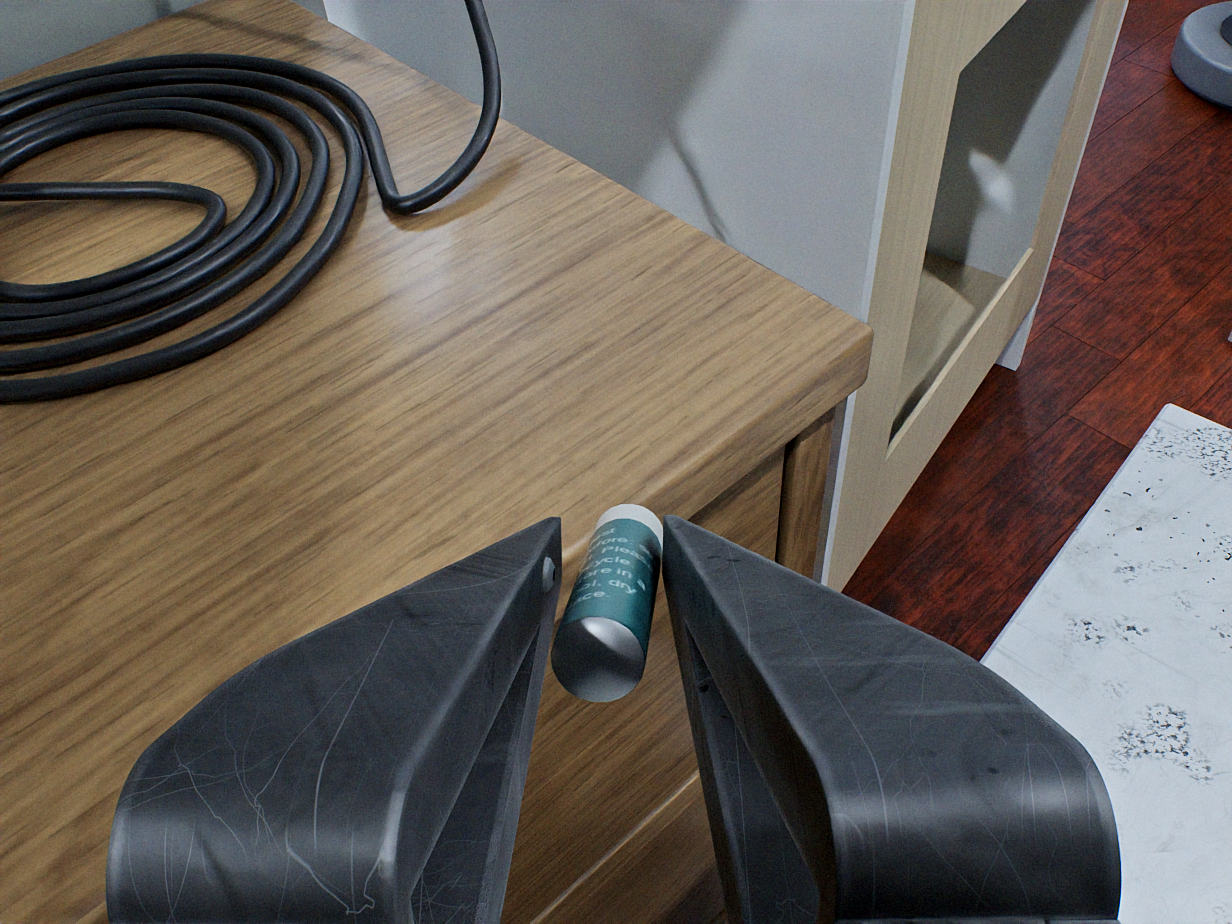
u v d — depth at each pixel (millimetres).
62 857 205
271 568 249
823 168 667
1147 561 359
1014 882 70
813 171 673
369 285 320
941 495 1288
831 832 70
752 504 319
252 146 367
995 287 1325
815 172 672
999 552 1226
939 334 1273
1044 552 1223
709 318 300
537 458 268
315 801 71
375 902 70
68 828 209
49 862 204
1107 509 374
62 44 437
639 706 342
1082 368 1420
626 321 302
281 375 295
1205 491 377
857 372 300
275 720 79
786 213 708
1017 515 1261
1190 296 1505
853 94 620
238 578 248
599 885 406
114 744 221
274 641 236
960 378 1122
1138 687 328
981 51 1167
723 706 121
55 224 352
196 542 256
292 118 380
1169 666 332
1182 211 1638
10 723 225
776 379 282
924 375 1228
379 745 76
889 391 886
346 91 388
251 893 70
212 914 70
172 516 262
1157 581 353
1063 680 331
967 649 1143
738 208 729
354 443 275
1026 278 1210
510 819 116
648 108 718
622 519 149
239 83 405
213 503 264
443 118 383
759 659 92
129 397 292
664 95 703
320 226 342
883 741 76
